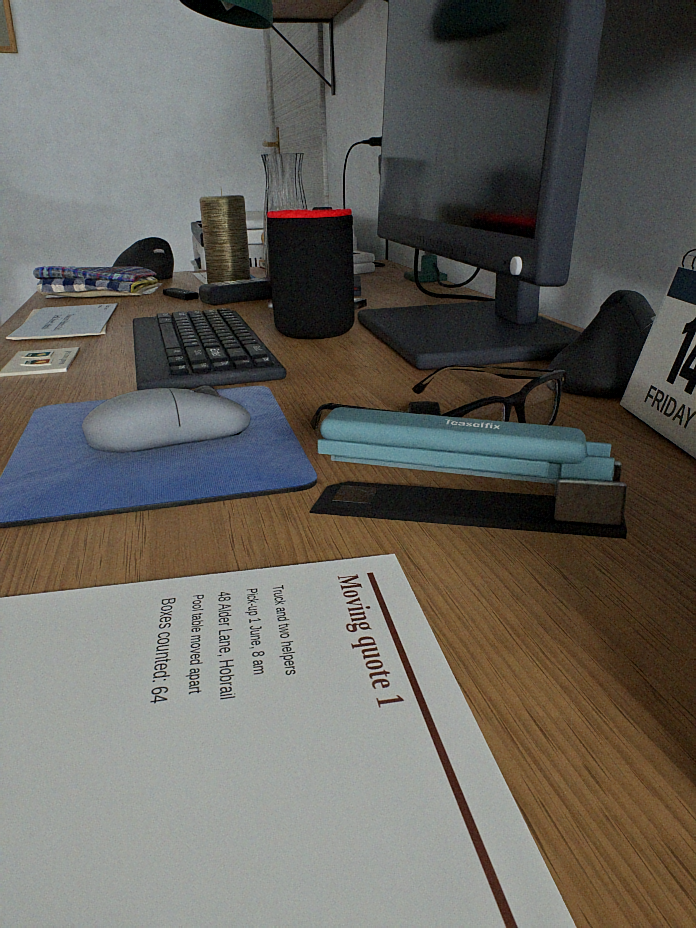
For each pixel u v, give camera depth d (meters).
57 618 0.317
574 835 0.208
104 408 0.484
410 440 0.384
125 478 0.456
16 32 2.652
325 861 0.201
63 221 2.896
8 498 0.432
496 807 0.217
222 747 0.243
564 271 0.556
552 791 0.223
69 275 1.177
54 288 1.179
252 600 0.326
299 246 0.784
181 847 0.207
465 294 1.101
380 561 0.355
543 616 0.310
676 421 0.487
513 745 0.241
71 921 0.187
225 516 0.410
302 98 2.331
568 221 0.543
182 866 0.201
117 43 2.737
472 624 0.306
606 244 0.828
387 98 0.929
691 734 0.244
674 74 0.692
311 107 2.220
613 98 0.786
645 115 0.738
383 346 0.793
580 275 0.887
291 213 0.775
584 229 0.868
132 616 0.317
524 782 0.227
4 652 0.295
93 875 0.199
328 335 0.826
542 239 0.546
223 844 0.207
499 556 0.359
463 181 0.689
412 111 0.832
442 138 0.740
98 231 2.938
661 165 0.724
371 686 0.269
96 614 0.319
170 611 0.319
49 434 0.539
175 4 2.738
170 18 2.749
